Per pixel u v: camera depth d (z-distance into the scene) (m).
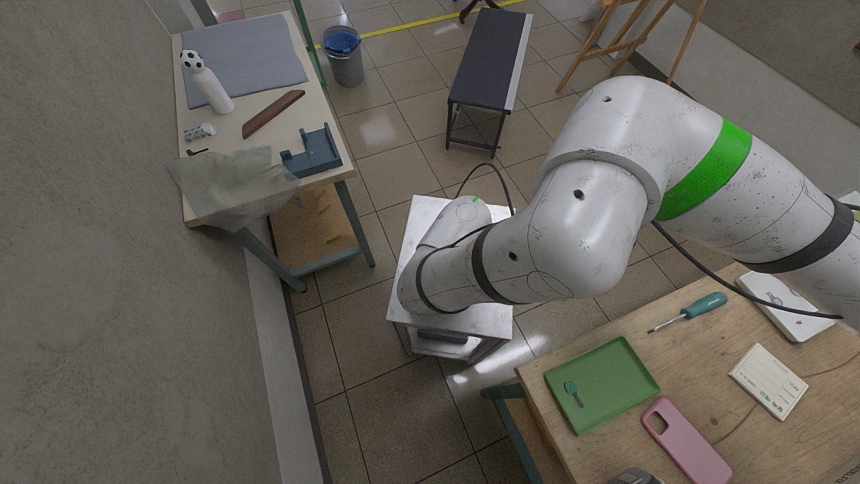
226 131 1.004
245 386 0.857
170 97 1.057
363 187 1.899
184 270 0.779
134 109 0.823
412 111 2.213
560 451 0.564
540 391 0.609
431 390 1.378
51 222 0.488
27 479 0.351
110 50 0.814
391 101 2.262
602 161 0.284
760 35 1.732
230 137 0.992
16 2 0.577
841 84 1.529
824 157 1.674
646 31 2.031
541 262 0.266
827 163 1.672
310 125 1.018
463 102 1.678
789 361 0.636
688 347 0.648
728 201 0.313
